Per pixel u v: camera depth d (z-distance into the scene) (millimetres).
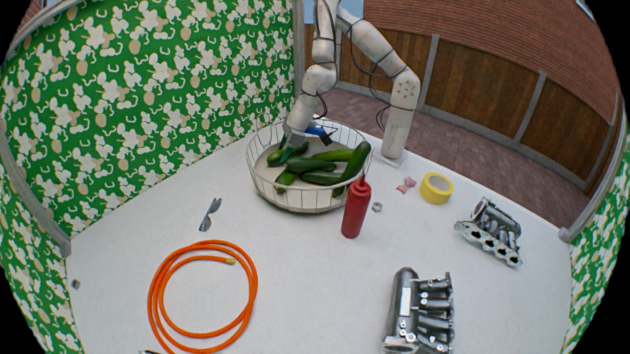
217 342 314
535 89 1655
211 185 688
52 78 265
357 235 525
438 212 586
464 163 1973
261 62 831
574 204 1292
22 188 227
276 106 1018
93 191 484
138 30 422
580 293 179
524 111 1902
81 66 331
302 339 334
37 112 253
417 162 795
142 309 336
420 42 2477
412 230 540
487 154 2128
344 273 452
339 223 571
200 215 582
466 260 445
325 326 355
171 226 541
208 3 541
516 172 1835
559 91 1385
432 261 458
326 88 626
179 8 481
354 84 3574
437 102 2776
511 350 218
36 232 259
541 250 406
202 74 660
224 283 424
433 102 2814
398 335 276
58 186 369
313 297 407
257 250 501
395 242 513
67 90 321
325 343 327
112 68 413
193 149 763
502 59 1827
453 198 630
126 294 354
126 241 478
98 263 398
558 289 276
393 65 638
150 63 501
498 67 1918
